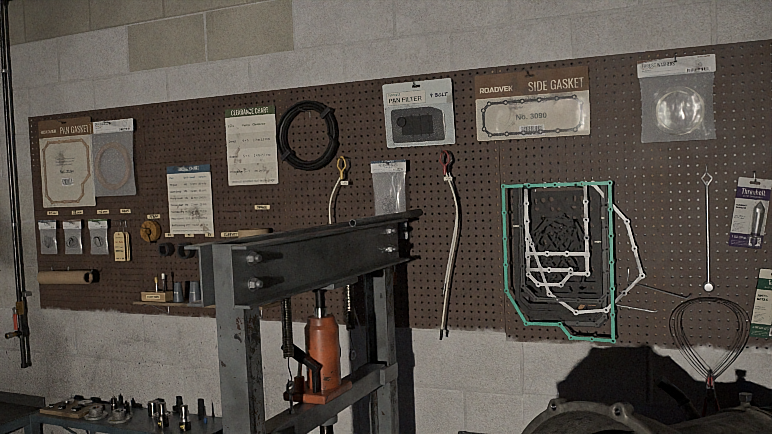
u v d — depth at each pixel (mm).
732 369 2136
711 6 2101
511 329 2376
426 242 2480
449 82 2371
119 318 3123
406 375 2578
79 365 3241
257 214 2756
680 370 2197
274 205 2722
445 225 2448
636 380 2253
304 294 2693
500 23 2361
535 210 2301
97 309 3130
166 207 2936
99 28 3070
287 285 1742
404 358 2577
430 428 2552
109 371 3168
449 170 2391
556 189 2287
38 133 3212
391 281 2309
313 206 2653
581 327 2282
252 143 2728
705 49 2084
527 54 2329
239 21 2772
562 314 2225
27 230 3323
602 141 2220
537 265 2263
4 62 3248
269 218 2735
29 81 3259
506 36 2353
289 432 1764
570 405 1421
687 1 2127
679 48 2113
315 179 2643
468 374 2481
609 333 2248
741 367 2126
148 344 3064
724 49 2064
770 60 2017
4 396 3449
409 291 2518
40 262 3258
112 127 2983
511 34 2346
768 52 2018
